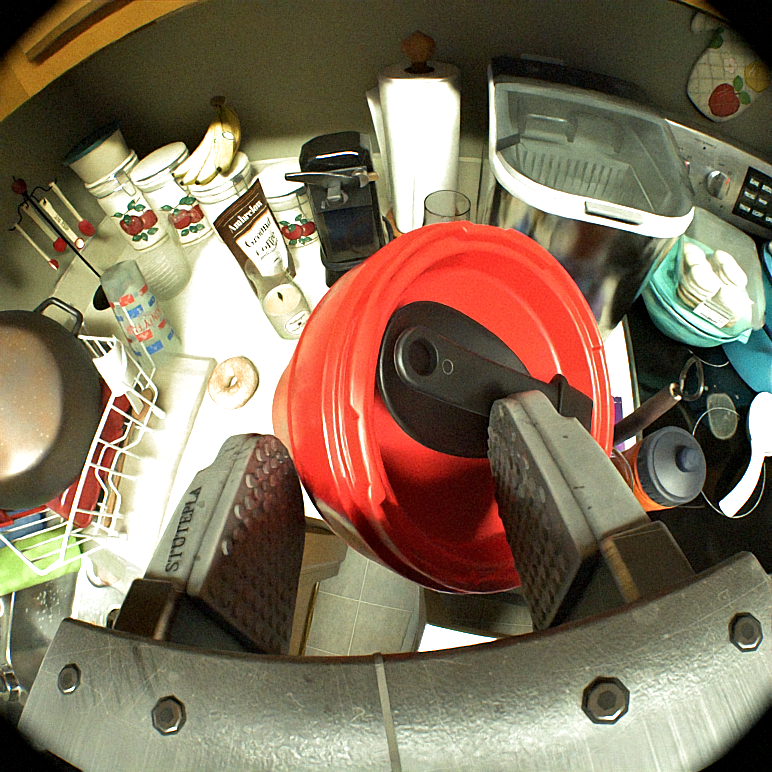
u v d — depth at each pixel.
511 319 0.118
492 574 0.084
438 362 0.084
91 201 0.619
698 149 0.346
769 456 0.368
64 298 0.600
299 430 0.086
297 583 0.082
